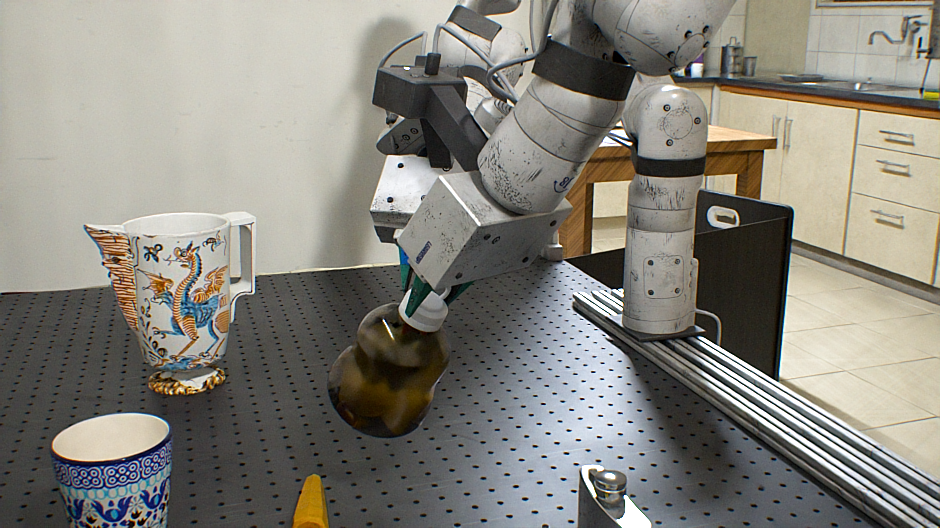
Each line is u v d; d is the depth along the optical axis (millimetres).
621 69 654
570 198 2611
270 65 1566
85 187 1525
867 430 2761
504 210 722
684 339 1277
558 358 1244
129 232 1063
